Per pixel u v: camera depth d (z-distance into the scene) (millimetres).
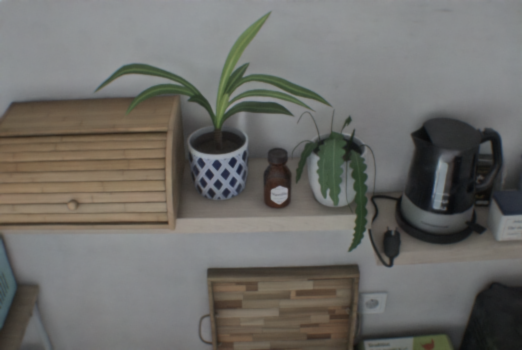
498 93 1303
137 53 1227
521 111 1330
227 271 1551
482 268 1604
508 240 1280
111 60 1233
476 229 1253
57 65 1233
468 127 1241
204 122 1324
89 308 1641
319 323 1659
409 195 1289
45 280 1578
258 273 1543
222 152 1222
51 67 1235
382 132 1353
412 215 1291
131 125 1170
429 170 1219
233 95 1290
